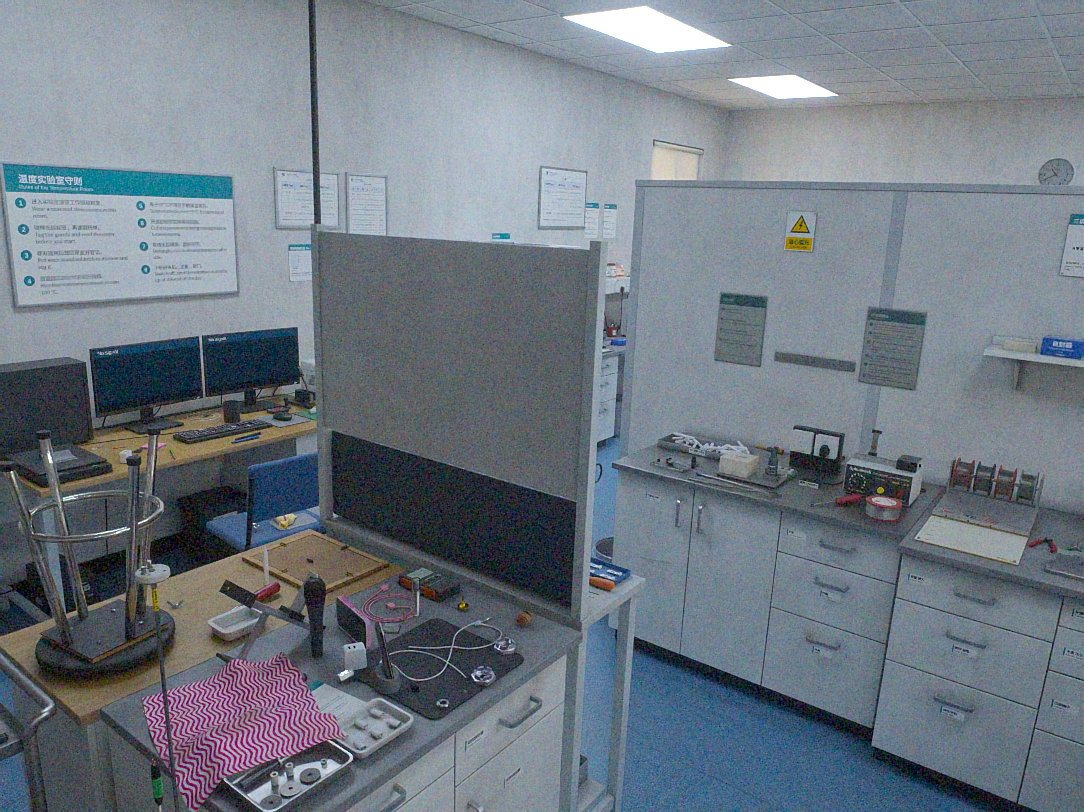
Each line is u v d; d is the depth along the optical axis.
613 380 6.259
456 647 1.755
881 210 3.063
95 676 1.656
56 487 1.735
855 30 4.816
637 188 3.678
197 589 2.047
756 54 5.630
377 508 2.343
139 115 3.706
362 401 2.261
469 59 5.369
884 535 2.628
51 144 3.429
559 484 1.880
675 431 3.781
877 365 3.168
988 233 2.859
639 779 2.642
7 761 2.594
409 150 5.084
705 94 7.583
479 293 1.927
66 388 3.430
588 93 6.526
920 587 2.523
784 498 2.893
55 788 1.719
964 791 2.615
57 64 3.392
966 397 2.996
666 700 3.083
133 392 3.706
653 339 3.767
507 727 1.683
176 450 3.493
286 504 3.277
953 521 2.712
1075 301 2.734
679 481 3.065
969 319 2.944
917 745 2.615
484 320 1.932
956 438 3.042
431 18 4.956
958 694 2.507
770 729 2.928
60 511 1.742
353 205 4.797
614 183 7.074
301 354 4.689
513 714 1.737
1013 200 2.794
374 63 4.742
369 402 2.244
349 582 2.115
